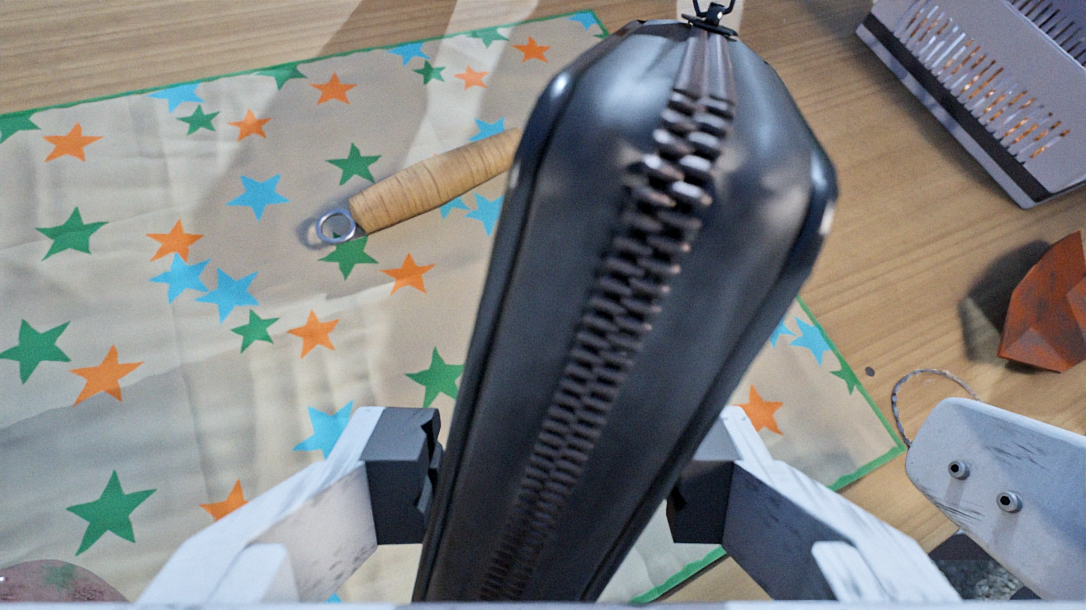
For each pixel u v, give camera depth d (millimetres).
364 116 355
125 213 296
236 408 258
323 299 290
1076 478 151
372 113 357
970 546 634
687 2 474
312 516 75
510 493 70
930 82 445
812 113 429
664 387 54
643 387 55
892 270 365
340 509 80
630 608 51
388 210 298
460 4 426
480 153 315
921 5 433
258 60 366
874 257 368
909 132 437
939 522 287
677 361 52
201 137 327
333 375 273
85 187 300
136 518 232
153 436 247
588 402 57
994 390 332
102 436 245
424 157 347
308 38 383
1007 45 389
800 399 307
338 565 81
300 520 73
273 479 247
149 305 276
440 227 324
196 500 238
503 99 382
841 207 385
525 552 74
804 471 287
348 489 80
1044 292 354
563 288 51
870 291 353
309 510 74
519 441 64
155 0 378
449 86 380
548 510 68
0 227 282
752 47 458
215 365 265
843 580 61
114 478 238
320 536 77
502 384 61
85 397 250
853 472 291
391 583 235
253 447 252
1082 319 361
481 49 404
